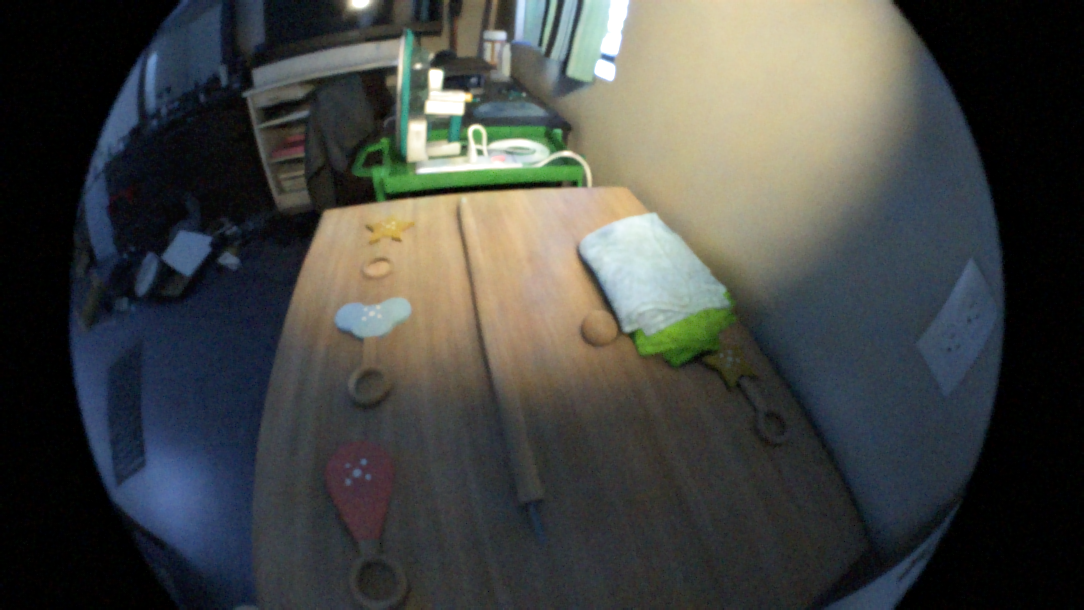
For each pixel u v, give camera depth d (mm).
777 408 346
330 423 297
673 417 336
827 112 266
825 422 326
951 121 103
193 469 767
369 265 457
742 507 266
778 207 372
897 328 231
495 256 497
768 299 412
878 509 226
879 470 239
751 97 367
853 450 280
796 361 372
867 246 260
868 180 242
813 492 270
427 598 203
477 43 1996
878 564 192
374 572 211
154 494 618
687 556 237
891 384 238
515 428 295
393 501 256
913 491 181
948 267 162
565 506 268
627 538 250
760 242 412
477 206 593
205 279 1413
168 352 1062
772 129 351
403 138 649
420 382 342
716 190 477
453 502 263
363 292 425
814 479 281
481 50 1734
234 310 1293
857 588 143
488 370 347
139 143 1094
